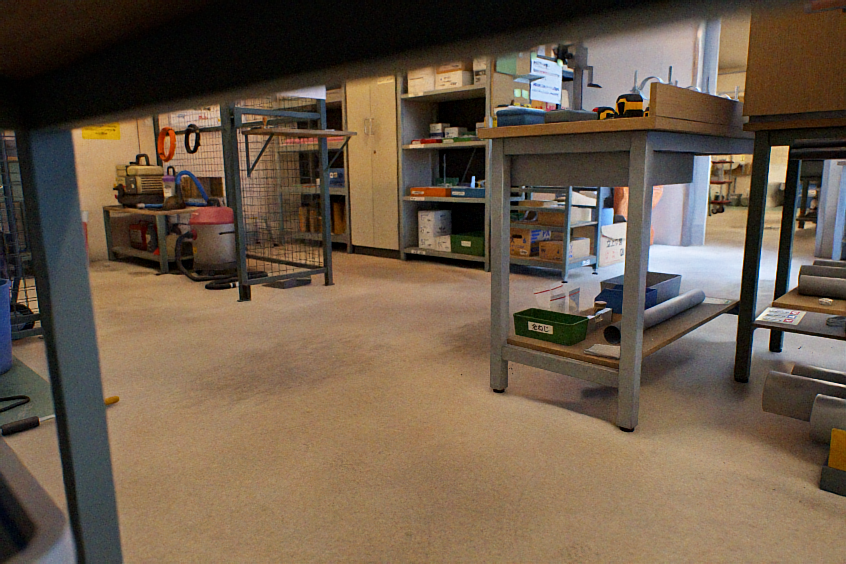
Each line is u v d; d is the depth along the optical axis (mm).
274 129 3053
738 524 1219
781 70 1767
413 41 218
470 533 1200
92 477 639
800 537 1173
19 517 412
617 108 1600
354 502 1318
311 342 2553
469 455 1527
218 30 310
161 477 1437
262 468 1474
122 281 4055
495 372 1938
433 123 4906
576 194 4466
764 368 2151
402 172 4672
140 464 1503
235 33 299
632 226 1548
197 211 4142
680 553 1130
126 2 304
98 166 4964
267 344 2532
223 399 1925
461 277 4037
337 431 1678
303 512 1282
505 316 1907
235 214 3291
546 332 1877
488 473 1436
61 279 595
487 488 1368
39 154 568
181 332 2740
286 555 1139
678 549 1142
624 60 5568
